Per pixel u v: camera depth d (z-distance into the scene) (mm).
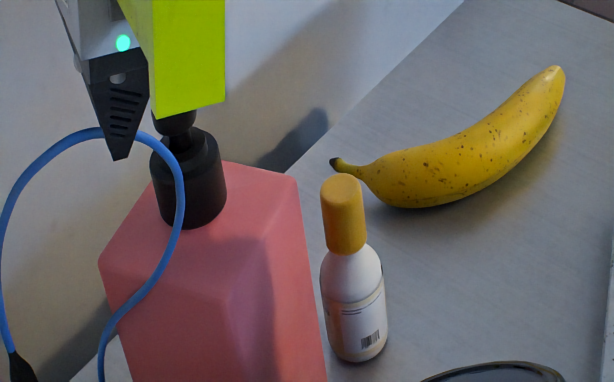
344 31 946
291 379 524
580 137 687
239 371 472
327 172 703
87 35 318
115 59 327
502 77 746
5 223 377
